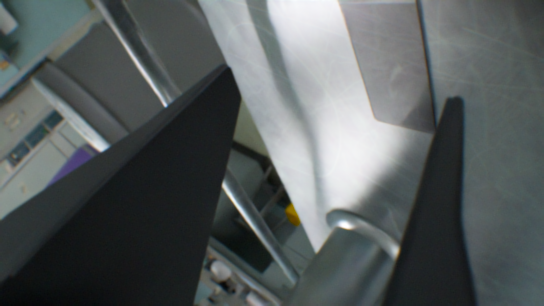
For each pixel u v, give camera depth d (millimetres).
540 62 81
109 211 75
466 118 112
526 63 84
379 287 224
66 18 2462
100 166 76
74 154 2157
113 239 77
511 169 114
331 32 123
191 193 94
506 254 153
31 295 65
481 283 192
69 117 1568
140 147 78
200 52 1306
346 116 156
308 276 232
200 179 96
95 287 76
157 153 82
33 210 71
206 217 102
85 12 2553
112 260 79
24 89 6273
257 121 222
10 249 65
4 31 2081
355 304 214
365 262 223
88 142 3288
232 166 2809
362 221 228
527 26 77
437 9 90
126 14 124
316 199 261
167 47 1242
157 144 81
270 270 2201
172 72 1251
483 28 85
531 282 156
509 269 161
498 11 79
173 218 91
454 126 58
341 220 243
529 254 142
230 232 2835
